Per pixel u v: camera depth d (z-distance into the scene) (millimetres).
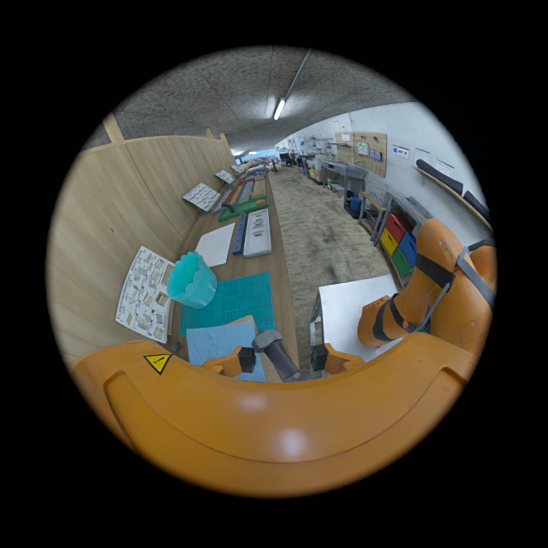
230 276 427
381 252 1156
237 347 78
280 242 455
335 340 302
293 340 271
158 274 405
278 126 1555
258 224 540
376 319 204
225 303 371
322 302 384
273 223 531
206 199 872
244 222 560
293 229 1729
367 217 1279
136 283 276
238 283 400
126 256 233
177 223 652
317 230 1616
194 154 620
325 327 336
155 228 441
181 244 708
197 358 276
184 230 739
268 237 480
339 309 353
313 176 2668
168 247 574
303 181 2918
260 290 368
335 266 1261
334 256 1331
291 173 3774
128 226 219
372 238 1242
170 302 410
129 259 255
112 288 129
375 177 925
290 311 315
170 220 573
